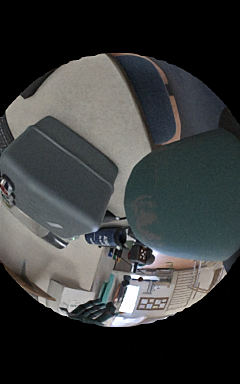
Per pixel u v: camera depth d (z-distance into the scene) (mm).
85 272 895
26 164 142
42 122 181
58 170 174
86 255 949
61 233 247
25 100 164
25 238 514
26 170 140
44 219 215
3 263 277
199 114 100
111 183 228
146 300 3747
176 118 773
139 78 316
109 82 145
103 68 122
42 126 178
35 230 568
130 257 372
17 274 352
